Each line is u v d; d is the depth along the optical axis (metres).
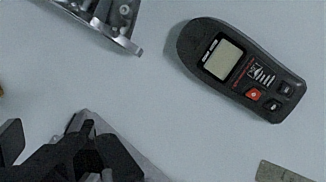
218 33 0.411
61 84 0.504
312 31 0.411
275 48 0.423
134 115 0.480
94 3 0.440
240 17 0.431
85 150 0.214
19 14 0.512
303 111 0.422
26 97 0.523
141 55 0.469
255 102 0.408
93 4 0.439
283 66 0.404
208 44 0.414
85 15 0.425
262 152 0.439
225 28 0.407
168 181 0.466
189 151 0.464
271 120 0.408
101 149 0.200
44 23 0.503
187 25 0.423
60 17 0.495
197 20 0.417
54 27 0.499
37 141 0.525
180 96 0.460
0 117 0.538
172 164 0.472
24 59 0.517
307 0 0.409
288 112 0.406
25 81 0.520
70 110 0.504
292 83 0.397
